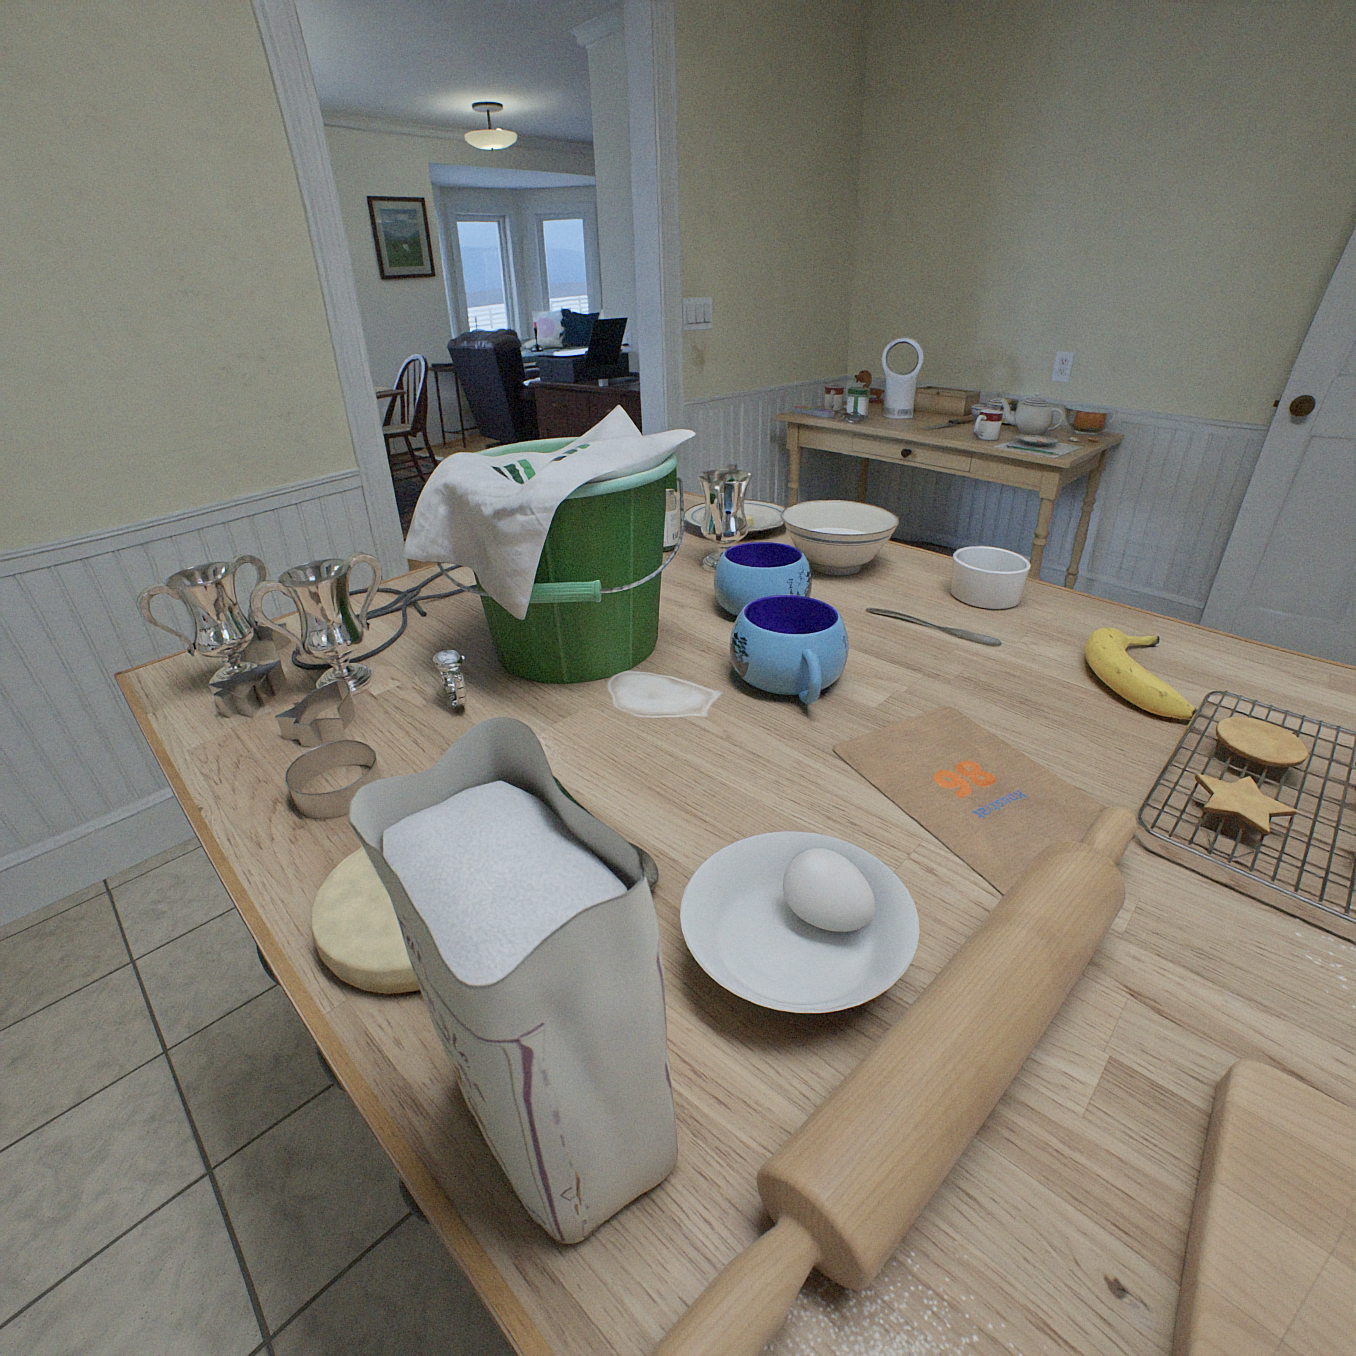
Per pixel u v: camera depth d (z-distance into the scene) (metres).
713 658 0.707
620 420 0.664
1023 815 0.490
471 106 4.835
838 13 2.489
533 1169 0.227
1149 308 2.380
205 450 1.565
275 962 0.392
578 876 0.225
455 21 3.379
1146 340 2.426
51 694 1.492
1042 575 3.051
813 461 3.385
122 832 1.690
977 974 0.316
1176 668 0.669
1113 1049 0.333
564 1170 0.230
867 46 2.660
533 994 0.185
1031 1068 0.328
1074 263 2.486
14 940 1.520
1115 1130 0.299
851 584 0.864
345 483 1.834
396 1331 0.914
